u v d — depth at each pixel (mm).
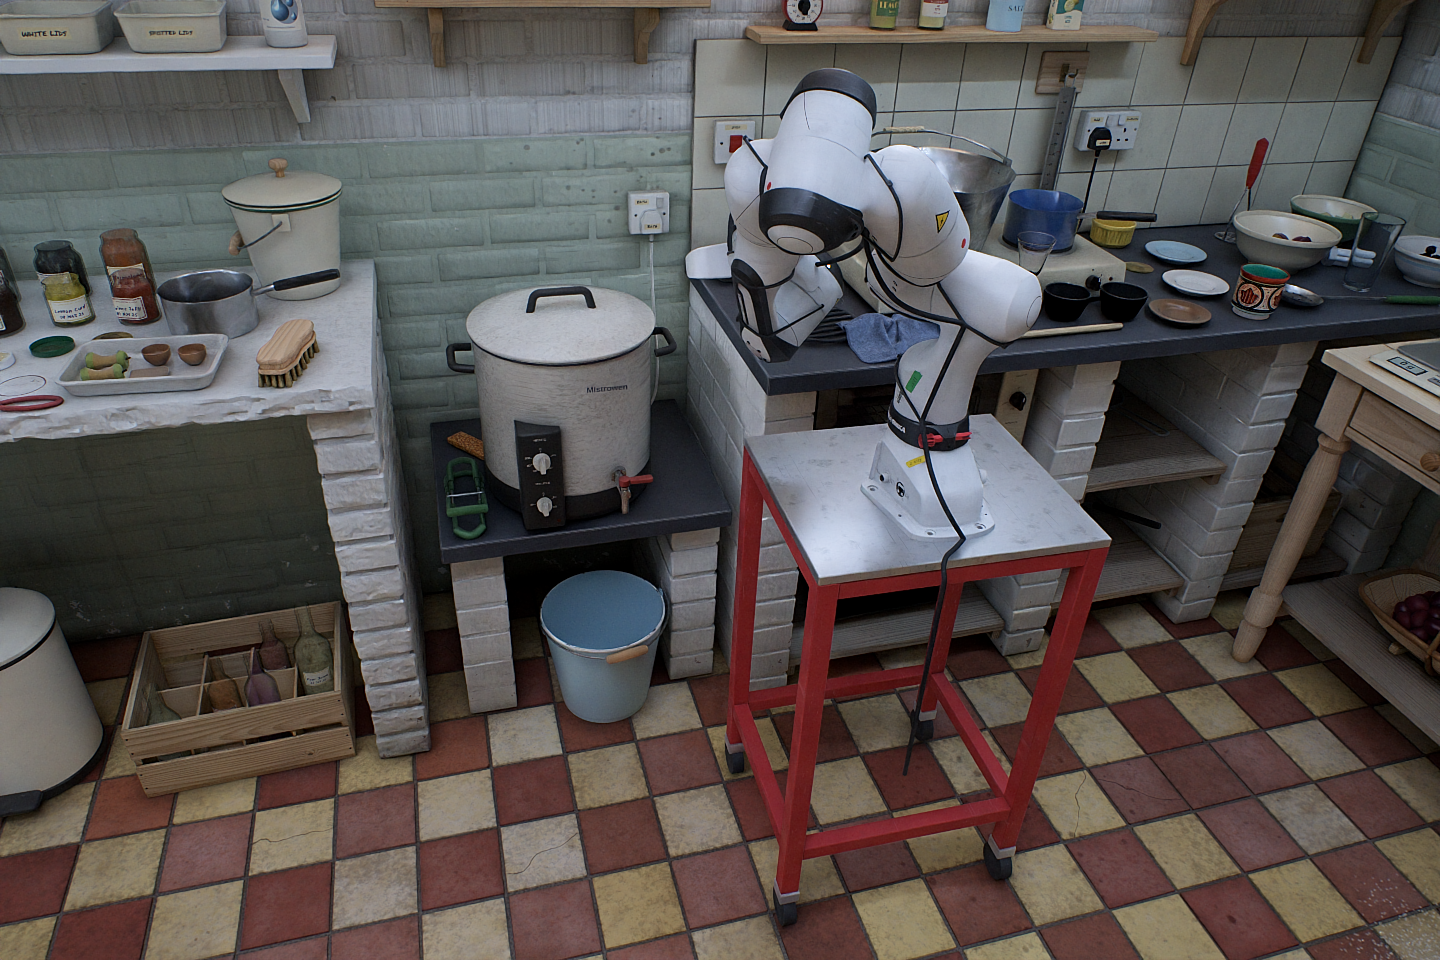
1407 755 2215
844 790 2075
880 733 2212
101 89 1773
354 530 1775
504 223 2099
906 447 1478
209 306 1669
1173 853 1974
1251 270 2090
